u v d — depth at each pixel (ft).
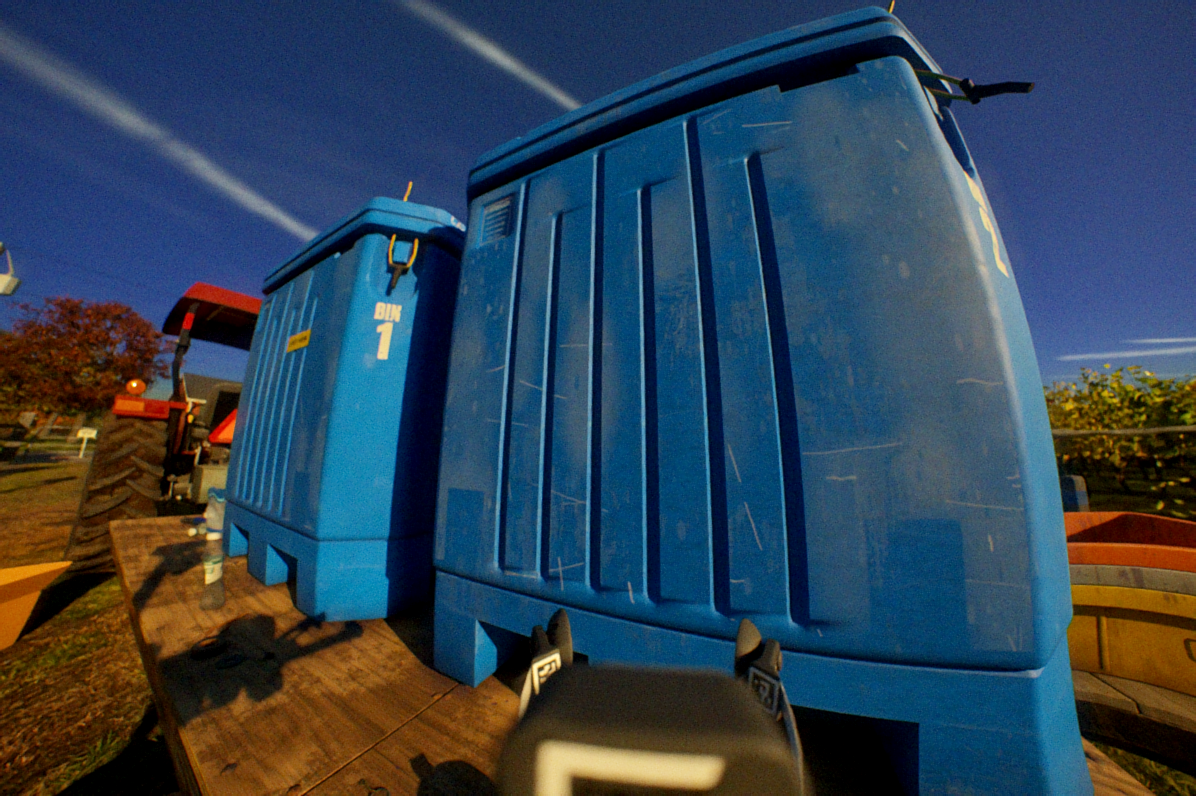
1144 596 1.378
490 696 1.710
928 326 1.137
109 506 5.077
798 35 1.519
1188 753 1.217
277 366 3.231
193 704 1.272
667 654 1.331
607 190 1.907
